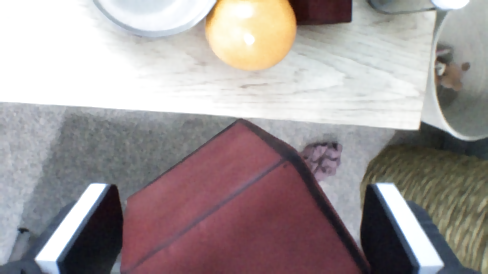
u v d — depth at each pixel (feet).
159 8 1.143
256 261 0.303
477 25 3.479
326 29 1.339
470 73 3.771
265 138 0.345
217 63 1.236
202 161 0.394
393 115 1.507
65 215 0.334
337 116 1.420
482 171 2.911
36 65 1.065
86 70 1.113
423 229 0.292
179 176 0.397
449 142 4.338
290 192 0.297
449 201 2.948
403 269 0.254
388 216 0.291
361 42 1.396
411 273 0.239
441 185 3.113
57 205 3.122
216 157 0.380
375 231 0.322
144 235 0.318
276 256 0.306
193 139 3.397
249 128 0.393
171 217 0.316
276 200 0.295
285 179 0.294
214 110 1.263
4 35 1.021
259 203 0.292
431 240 0.278
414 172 3.469
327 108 1.399
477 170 2.970
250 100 1.296
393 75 1.471
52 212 3.118
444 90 4.004
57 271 0.262
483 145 3.936
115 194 0.368
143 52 1.156
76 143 3.083
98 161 3.168
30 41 1.047
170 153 3.354
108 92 1.145
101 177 3.200
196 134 3.397
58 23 1.063
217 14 1.018
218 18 1.016
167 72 1.191
